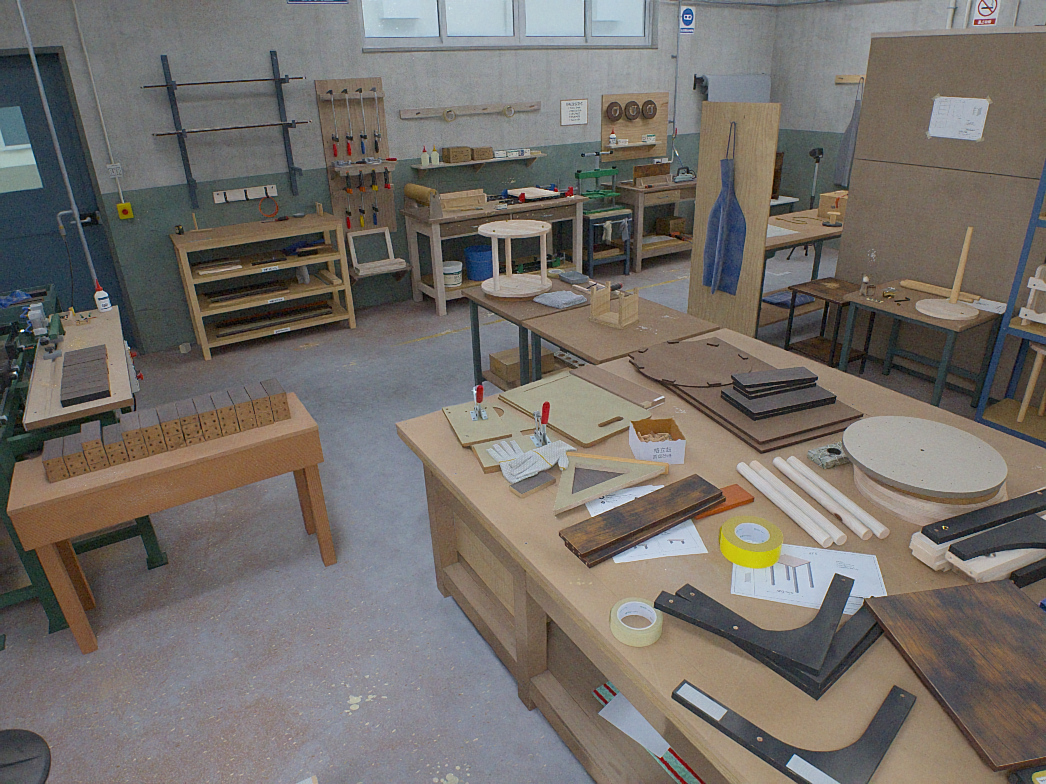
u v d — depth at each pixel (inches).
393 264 214.64
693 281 181.97
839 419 84.44
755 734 44.80
